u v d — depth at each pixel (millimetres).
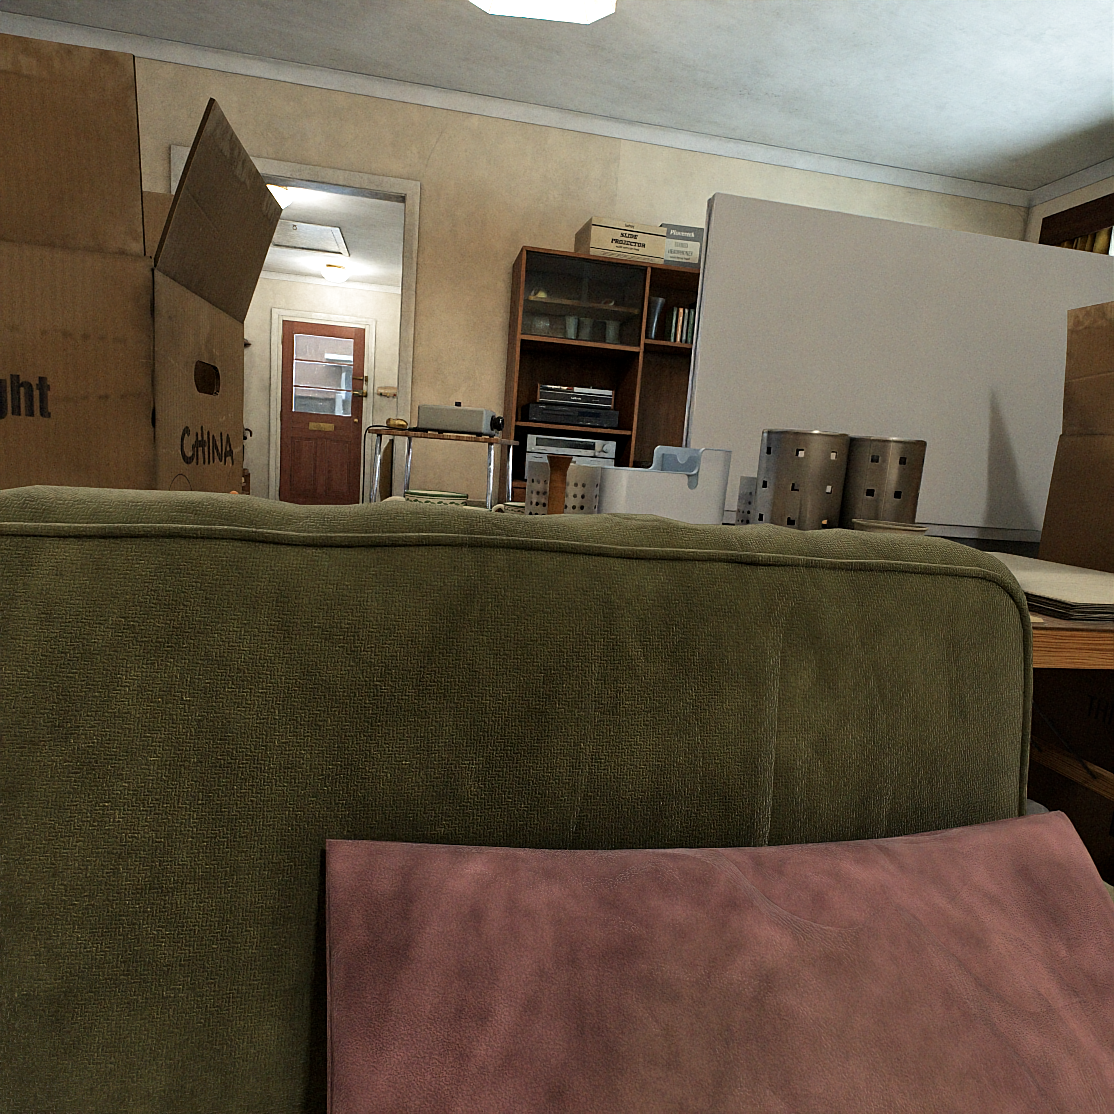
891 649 387
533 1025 243
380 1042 248
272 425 7687
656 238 3332
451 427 2678
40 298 591
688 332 3588
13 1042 294
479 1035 242
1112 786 1089
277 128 3270
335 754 315
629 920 273
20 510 319
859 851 323
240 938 308
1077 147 3411
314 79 3252
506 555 352
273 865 312
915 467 998
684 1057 239
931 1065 254
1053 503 1356
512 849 302
